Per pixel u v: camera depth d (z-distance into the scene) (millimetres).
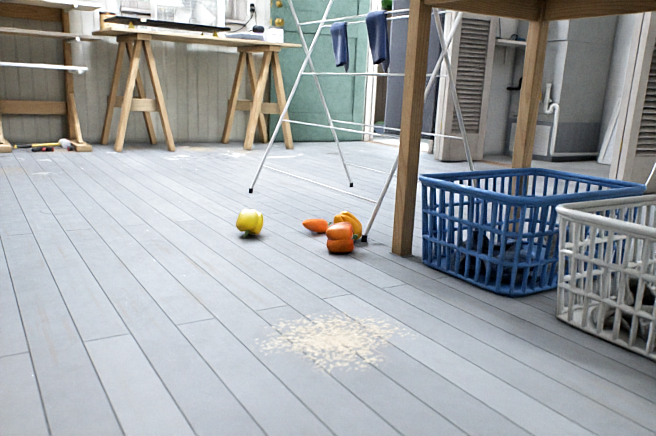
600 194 1459
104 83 4155
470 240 1468
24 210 2058
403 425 850
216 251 1670
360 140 5298
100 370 970
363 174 3289
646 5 1534
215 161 3535
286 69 4756
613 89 4435
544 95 4323
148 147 4077
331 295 1361
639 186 1566
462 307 1325
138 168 3121
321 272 1525
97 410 855
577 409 919
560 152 4352
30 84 3920
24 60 3873
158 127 4417
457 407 906
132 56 3681
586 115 4416
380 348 1096
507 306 1345
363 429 835
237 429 822
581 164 4251
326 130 5077
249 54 4497
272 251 1695
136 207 2187
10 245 1640
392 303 1328
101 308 1226
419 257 1704
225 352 1051
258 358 1034
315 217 2159
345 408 887
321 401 903
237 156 3812
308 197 2538
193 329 1142
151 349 1051
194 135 4576
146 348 1054
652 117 2919
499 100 4549
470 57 3945
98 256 1575
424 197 1591
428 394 939
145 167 3167
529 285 1485
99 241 1718
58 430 805
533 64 1825
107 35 4010
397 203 1690
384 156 4212
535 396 951
